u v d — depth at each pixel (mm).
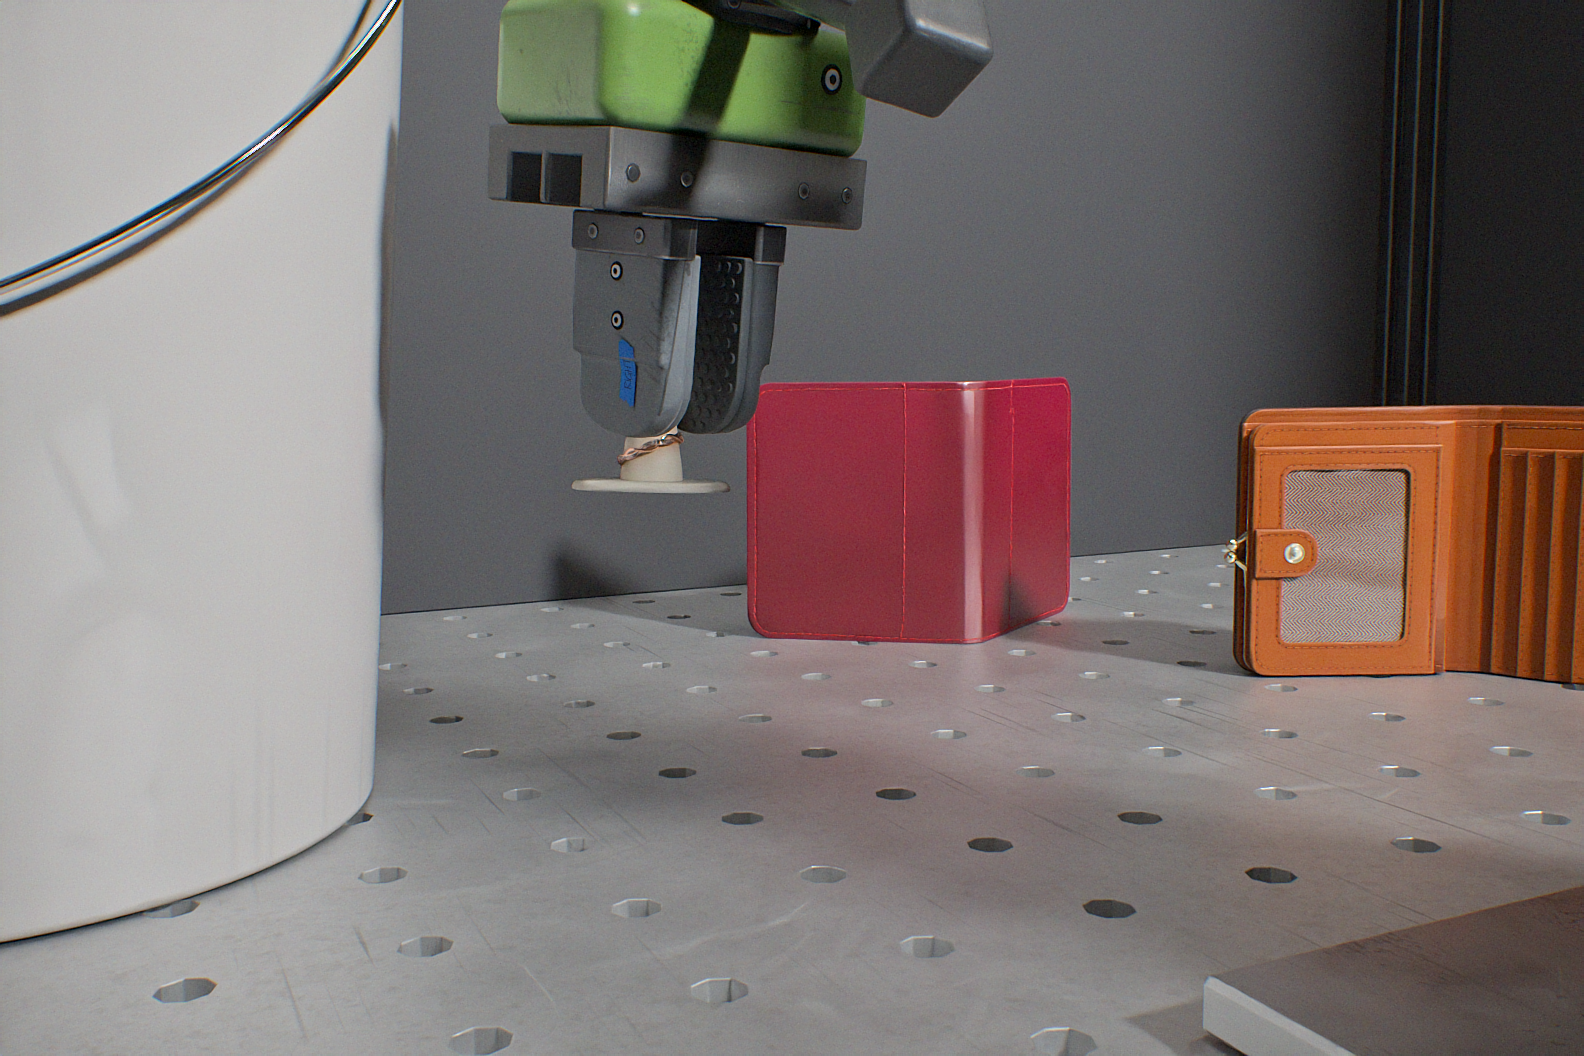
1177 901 365
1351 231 1033
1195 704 564
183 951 341
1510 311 986
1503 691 581
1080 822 426
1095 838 412
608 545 822
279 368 374
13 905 344
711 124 385
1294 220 1010
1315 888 373
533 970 328
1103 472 963
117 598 347
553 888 378
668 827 425
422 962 333
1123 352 960
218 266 354
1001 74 899
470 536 788
